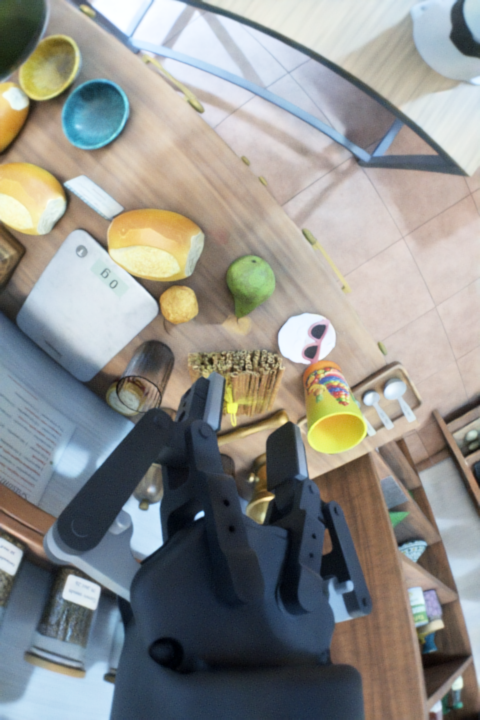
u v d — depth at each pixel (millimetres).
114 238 317
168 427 106
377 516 531
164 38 695
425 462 1993
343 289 676
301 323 430
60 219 352
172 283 411
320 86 808
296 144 956
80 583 245
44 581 294
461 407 1701
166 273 342
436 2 201
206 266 396
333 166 996
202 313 438
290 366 487
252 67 778
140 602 63
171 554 78
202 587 75
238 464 642
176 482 116
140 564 74
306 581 88
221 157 312
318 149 961
